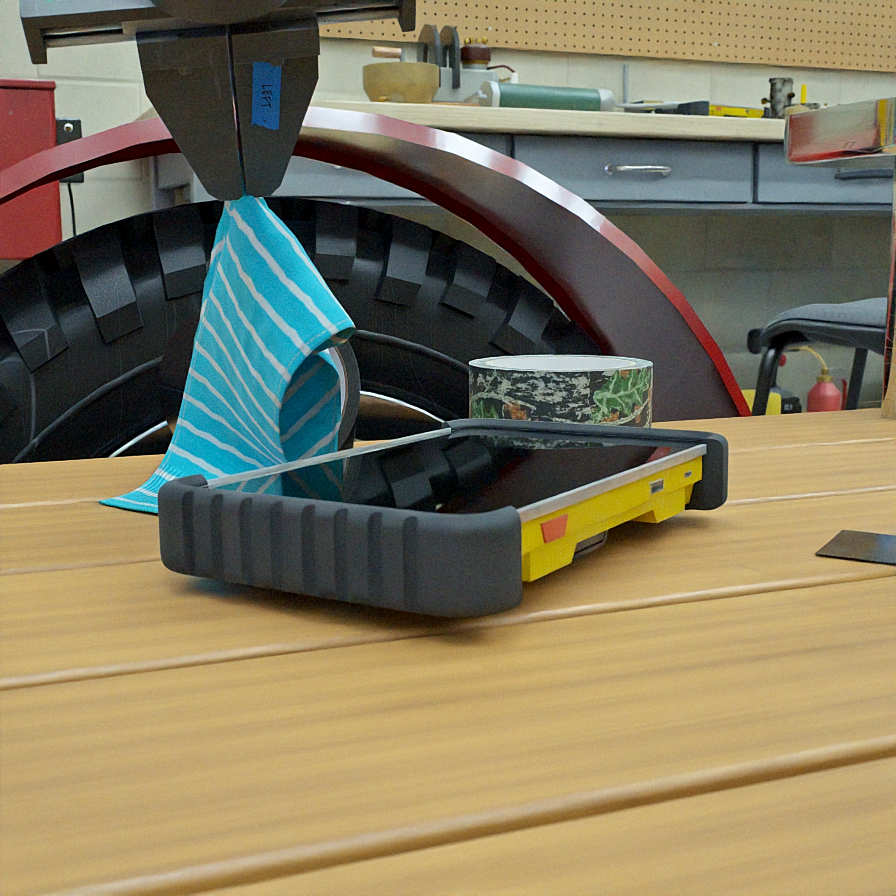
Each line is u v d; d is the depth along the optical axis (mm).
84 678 351
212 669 350
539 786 273
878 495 594
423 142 831
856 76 3237
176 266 801
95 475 657
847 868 236
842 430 807
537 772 280
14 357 777
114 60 2544
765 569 457
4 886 231
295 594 427
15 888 230
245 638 378
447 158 915
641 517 486
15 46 2470
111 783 275
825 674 344
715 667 350
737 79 3104
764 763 286
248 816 259
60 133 2076
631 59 2986
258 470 470
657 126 2341
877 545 488
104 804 265
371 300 856
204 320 568
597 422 668
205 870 238
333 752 292
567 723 309
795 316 2065
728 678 341
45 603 417
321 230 845
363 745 296
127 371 802
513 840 248
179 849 245
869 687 334
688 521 539
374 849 250
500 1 2813
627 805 272
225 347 555
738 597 421
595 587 434
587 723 309
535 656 360
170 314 806
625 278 976
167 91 484
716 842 247
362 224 910
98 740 300
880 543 491
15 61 2474
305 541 390
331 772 281
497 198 984
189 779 277
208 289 569
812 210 2645
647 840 248
